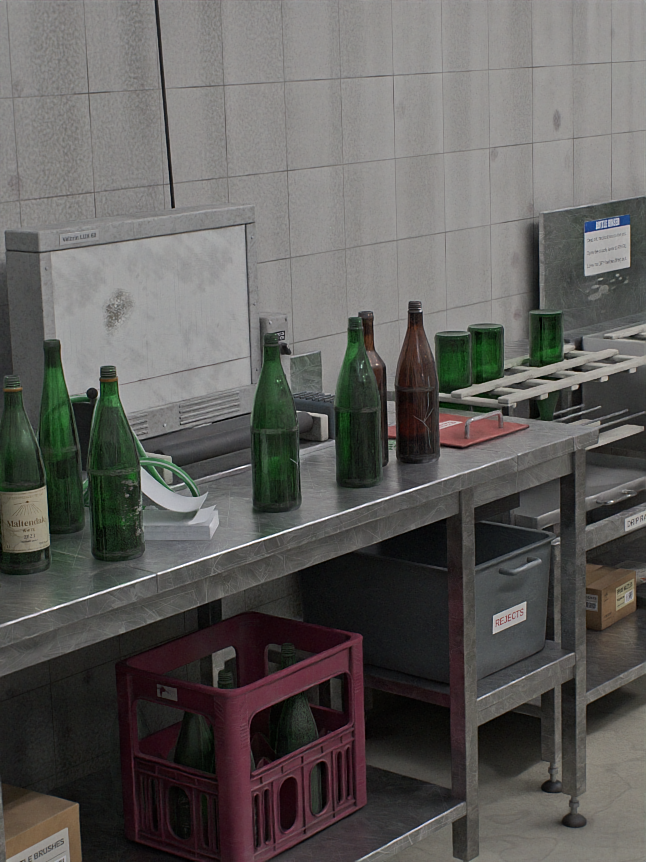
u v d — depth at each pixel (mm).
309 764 3527
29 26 3637
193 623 4184
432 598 3757
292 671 3443
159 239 3699
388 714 4750
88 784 3849
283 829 3563
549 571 4127
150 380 3723
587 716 4692
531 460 3709
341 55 4361
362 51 4418
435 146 4675
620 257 5291
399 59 4528
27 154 3668
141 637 4061
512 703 3804
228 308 3875
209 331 3838
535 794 4224
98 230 3562
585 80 5165
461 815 3697
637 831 4013
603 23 5204
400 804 3699
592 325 5204
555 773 4235
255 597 4336
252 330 3931
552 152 5079
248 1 4101
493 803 4182
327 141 4356
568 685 3987
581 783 4034
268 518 3239
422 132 4629
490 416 3843
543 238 4988
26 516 2921
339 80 4365
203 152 4044
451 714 3689
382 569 3827
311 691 4533
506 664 3869
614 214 5244
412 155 4608
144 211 3928
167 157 3894
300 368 4303
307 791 3531
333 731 3697
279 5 4179
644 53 5387
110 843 3562
